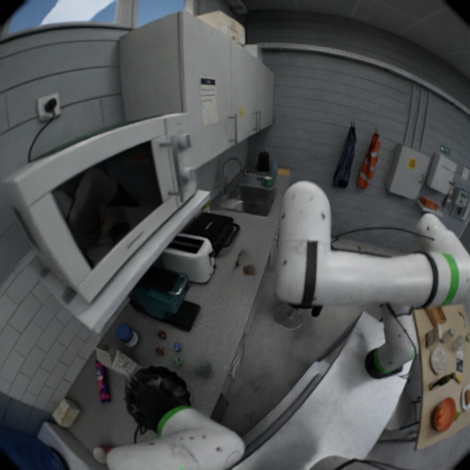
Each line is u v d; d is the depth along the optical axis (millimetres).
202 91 603
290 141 2143
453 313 767
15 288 315
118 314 824
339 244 2571
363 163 1874
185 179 520
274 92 1823
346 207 2386
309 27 1146
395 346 471
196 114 622
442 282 221
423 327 781
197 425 223
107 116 551
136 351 689
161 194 454
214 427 224
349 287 286
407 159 1548
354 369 604
